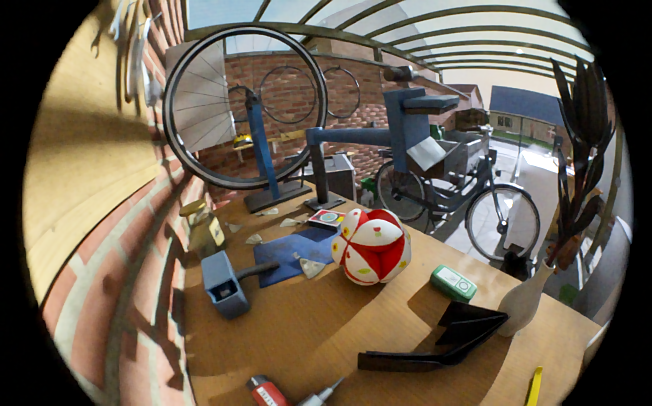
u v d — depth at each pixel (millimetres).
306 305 276
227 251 430
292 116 1834
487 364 117
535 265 626
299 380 163
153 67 322
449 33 1446
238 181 621
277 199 663
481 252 1237
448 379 125
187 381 132
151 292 183
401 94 209
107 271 98
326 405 123
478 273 259
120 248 143
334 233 452
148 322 137
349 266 252
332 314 256
